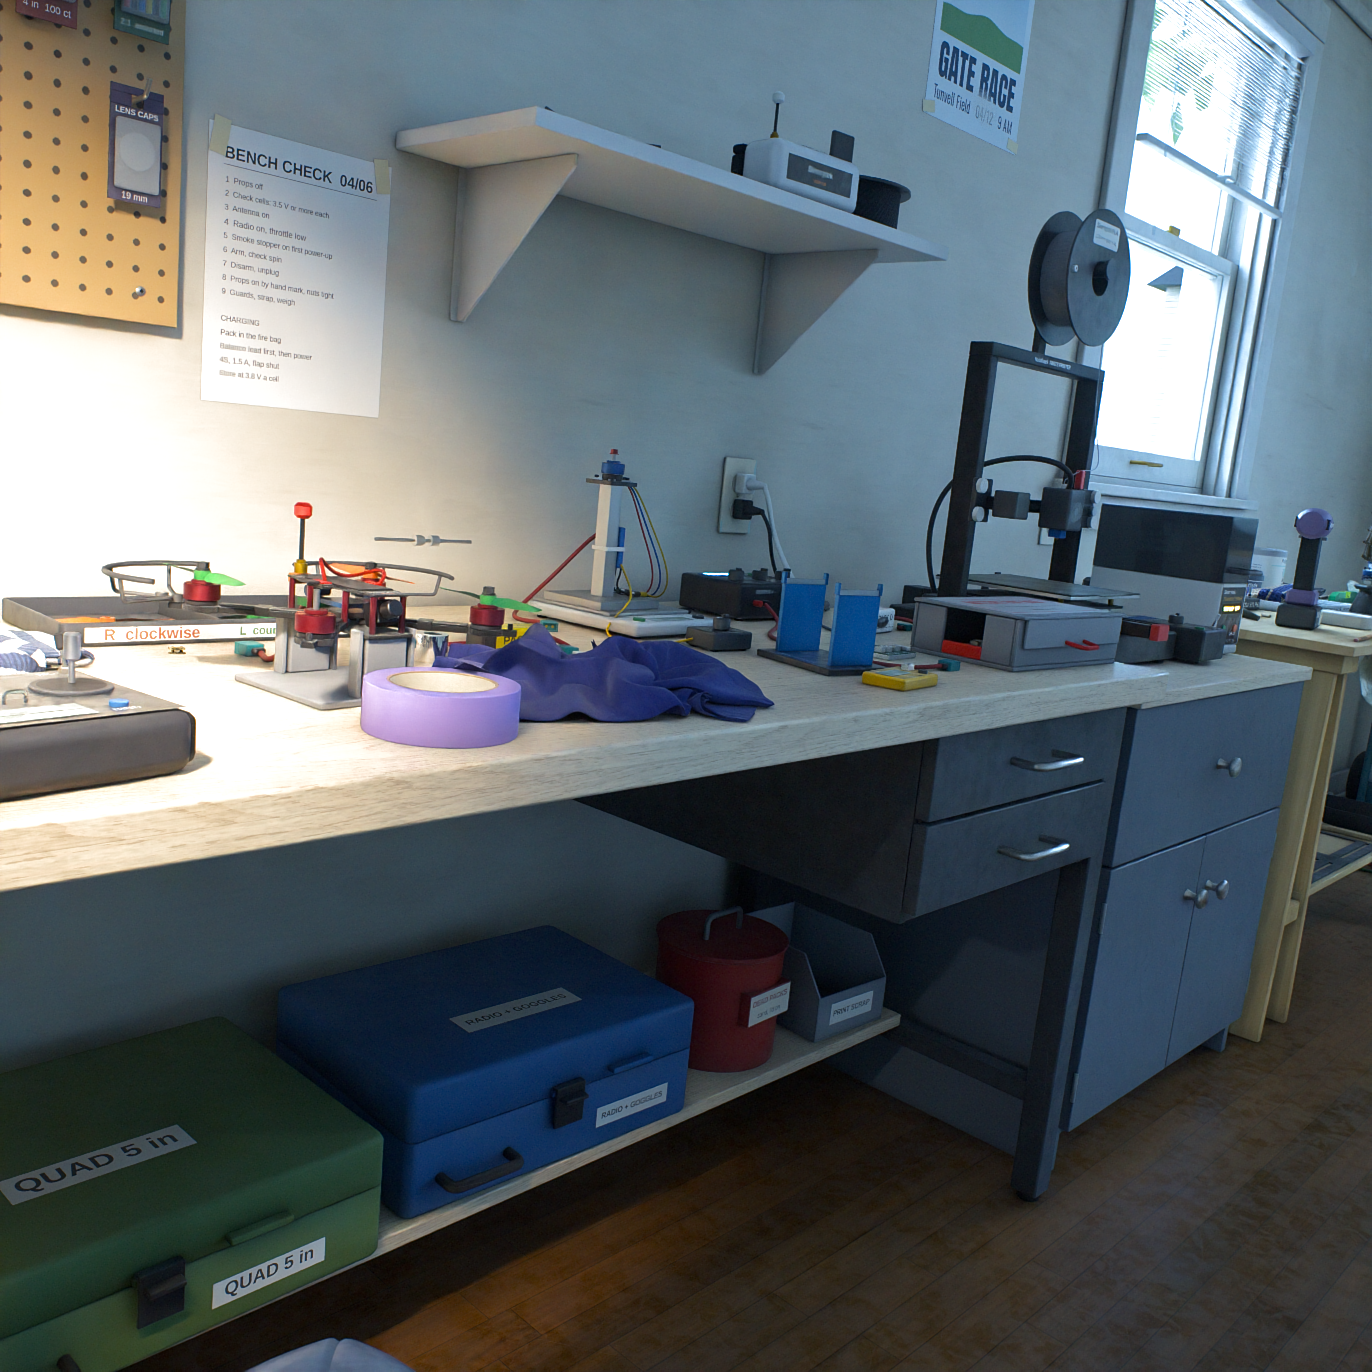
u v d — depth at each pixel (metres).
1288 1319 1.560
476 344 1.563
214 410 1.343
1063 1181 1.828
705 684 1.091
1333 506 3.953
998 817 1.441
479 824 1.716
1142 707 1.700
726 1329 1.447
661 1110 1.518
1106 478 2.953
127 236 1.224
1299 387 3.554
